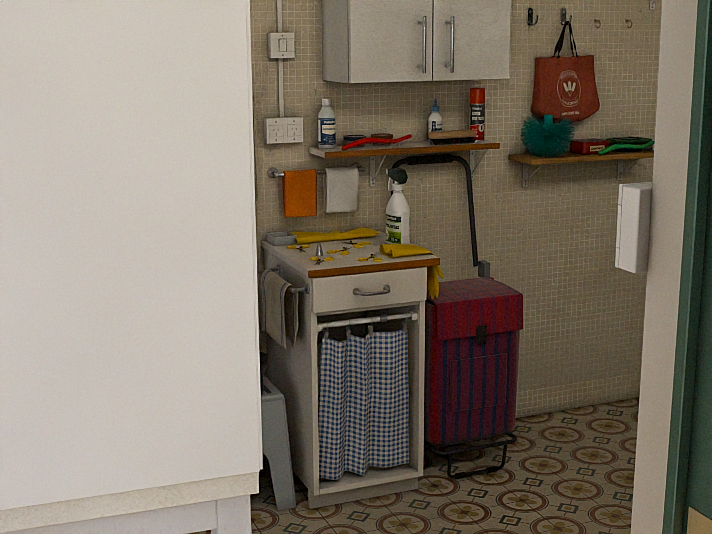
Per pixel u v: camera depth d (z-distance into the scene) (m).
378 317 3.068
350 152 3.223
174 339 1.308
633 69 3.731
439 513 3.112
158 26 1.219
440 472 3.396
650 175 3.857
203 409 1.341
